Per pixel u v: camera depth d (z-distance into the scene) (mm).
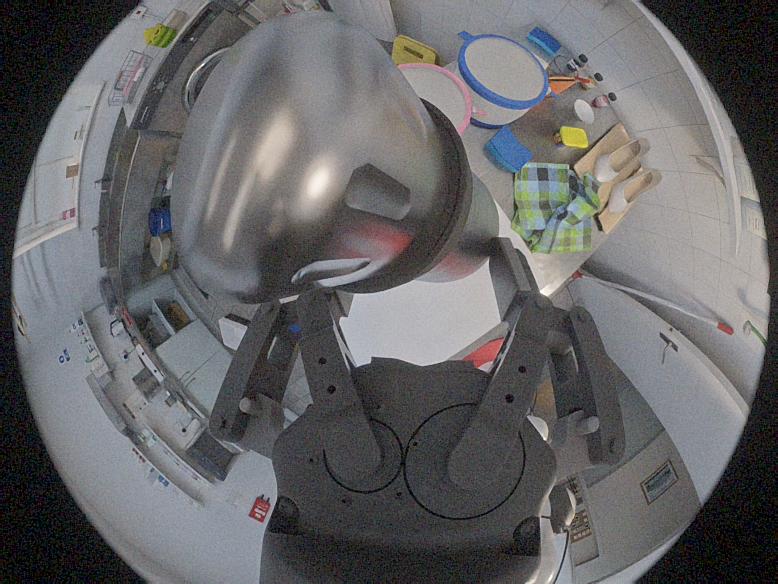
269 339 72
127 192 596
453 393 53
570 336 60
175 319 1810
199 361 1577
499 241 93
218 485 1165
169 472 822
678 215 249
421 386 56
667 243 365
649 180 277
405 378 58
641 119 197
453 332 637
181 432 1234
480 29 412
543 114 367
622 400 1473
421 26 594
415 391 55
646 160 286
